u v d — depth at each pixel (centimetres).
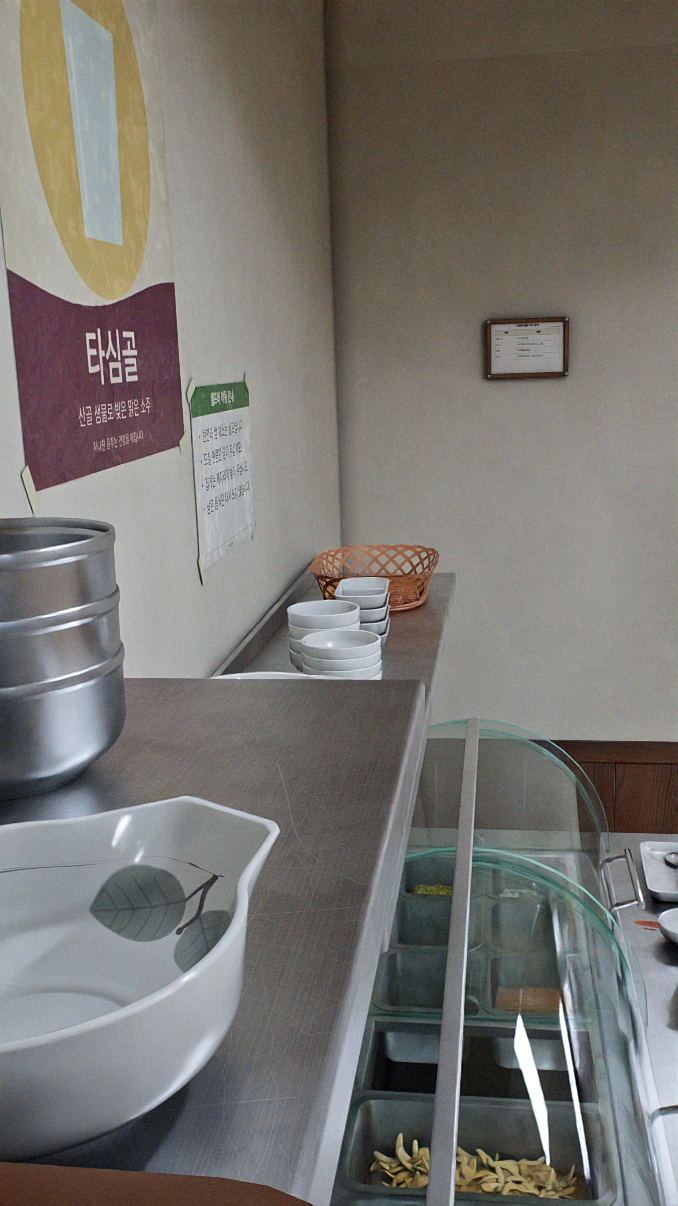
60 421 87.3
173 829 32.6
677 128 216.4
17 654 42.2
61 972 30.5
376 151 224.8
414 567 197.7
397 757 48.4
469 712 247.6
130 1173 17.3
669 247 221.2
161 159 113.6
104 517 97.2
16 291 79.4
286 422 180.4
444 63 219.5
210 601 132.7
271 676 99.9
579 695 243.4
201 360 129.0
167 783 46.3
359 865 38.2
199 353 128.1
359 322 232.6
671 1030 156.7
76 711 44.1
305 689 58.8
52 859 31.8
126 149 103.0
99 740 45.4
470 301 228.6
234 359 145.1
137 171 106.1
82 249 92.0
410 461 237.4
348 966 31.9
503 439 233.7
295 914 35.0
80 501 91.6
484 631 243.2
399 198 226.2
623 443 230.6
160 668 113.0
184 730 52.9
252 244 155.9
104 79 97.3
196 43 127.3
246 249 152.2
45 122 84.6
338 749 49.6
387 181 225.8
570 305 226.1
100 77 96.3
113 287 99.4
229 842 31.4
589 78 216.6
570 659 241.9
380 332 232.4
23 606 42.0
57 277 86.8
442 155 223.3
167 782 46.4
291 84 185.7
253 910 35.3
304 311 197.4
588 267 224.1
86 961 30.7
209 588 132.2
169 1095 23.9
